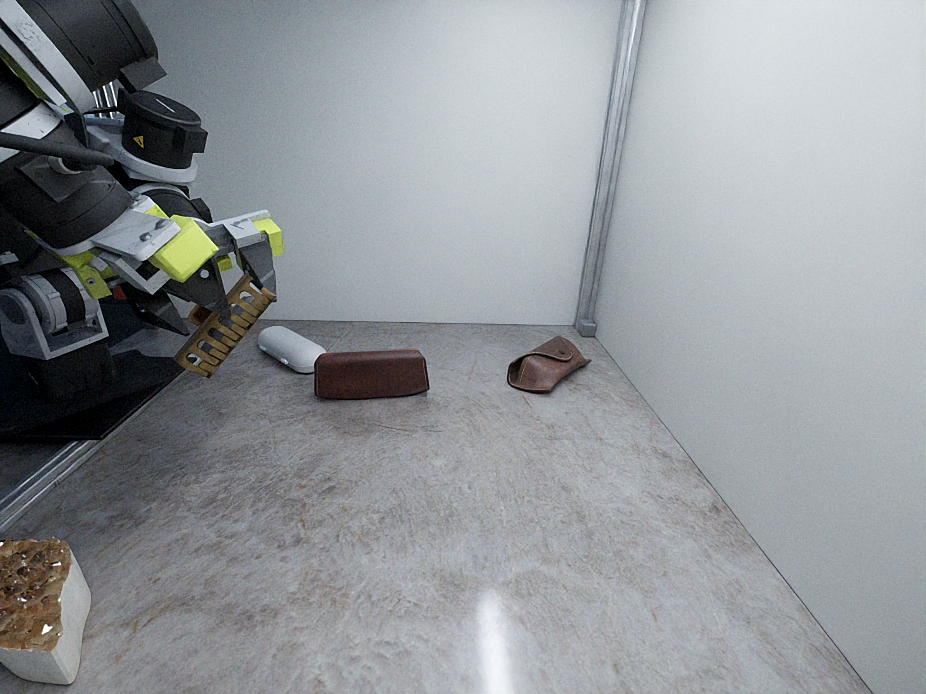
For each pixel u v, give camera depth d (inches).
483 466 19.41
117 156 14.35
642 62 26.10
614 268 30.13
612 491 18.22
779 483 14.89
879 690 11.17
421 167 30.24
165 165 14.88
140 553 14.62
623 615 13.26
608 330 31.06
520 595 13.77
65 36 7.95
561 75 28.10
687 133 21.07
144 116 13.74
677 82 22.04
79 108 8.78
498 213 31.76
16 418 19.08
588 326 33.34
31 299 18.67
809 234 13.82
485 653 12.11
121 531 15.41
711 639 12.64
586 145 29.97
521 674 11.64
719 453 18.23
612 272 30.48
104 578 13.71
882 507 11.29
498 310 35.05
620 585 14.20
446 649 12.18
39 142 6.85
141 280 9.81
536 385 25.53
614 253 30.17
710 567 14.92
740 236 17.14
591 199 31.54
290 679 11.32
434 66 27.66
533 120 29.19
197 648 11.92
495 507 17.19
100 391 21.43
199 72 27.33
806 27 13.95
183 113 14.85
